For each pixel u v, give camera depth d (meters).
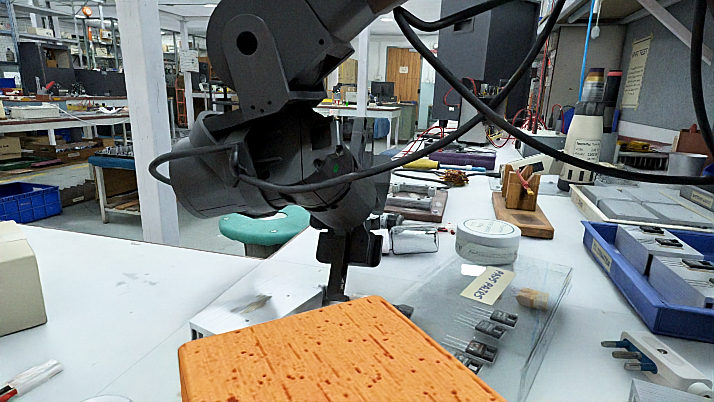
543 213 0.629
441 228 0.581
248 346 0.206
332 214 0.312
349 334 0.219
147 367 0.287
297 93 0.247
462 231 0.485
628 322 0.365
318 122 0.265
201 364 0.192
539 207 0.662
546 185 0.884
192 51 8.740
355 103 8.020
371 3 0.225
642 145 1.184
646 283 0.433
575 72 2.132
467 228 0.487
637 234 0.492
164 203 1.667
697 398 0.234
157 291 0.390
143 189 1.644
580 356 0.315
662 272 0.410
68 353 0.300
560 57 2.133
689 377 0.268
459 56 2.051
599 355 0.317
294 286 0.344
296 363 0.195
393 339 0.216
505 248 0.467
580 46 2.099
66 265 0.439
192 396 0.173
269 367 0.192
